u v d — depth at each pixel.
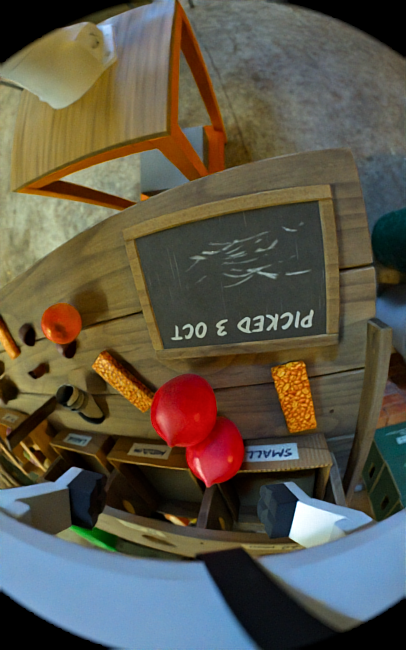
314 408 0.267
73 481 0.055
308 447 0.264
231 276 0.218
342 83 0.493
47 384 0.392
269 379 0.264
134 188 0.925
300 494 0.062
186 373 0.288
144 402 0.310
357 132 0.599
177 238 0.215
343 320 0.215
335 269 0.189
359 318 0.209
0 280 1.400
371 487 0.587
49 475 0.368
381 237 0.689
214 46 0.520
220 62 0.570
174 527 0.235
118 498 0.338
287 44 0.441
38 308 0.311
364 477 0.672
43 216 1.082
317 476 0.302
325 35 0.333
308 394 0.244
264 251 0.201
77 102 0.199
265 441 0.300
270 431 0.299
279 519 0.057
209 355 0.258
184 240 0.214
